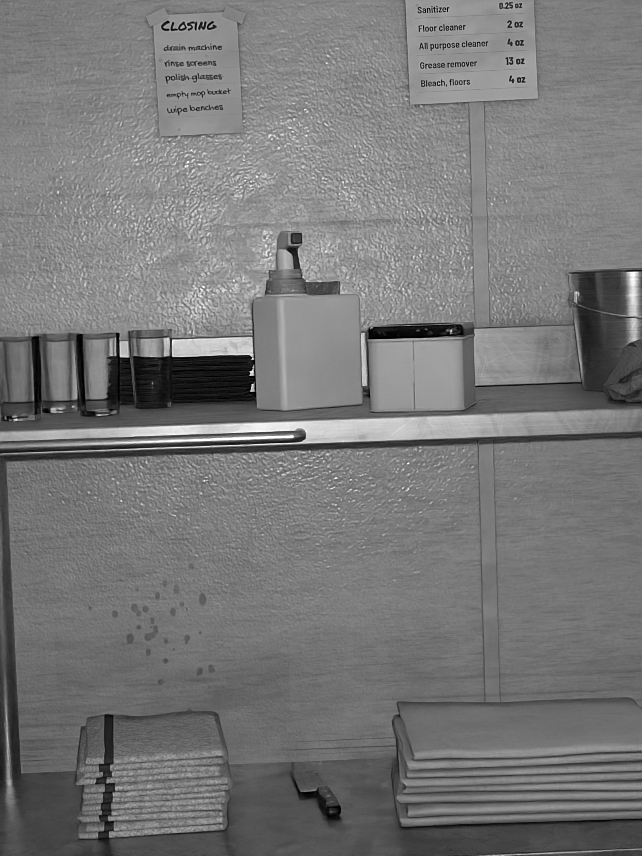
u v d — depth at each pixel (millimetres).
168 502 3014
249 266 2988
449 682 3054
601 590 3050
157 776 2618
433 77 2968
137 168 2969
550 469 3031
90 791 2594
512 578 3043
